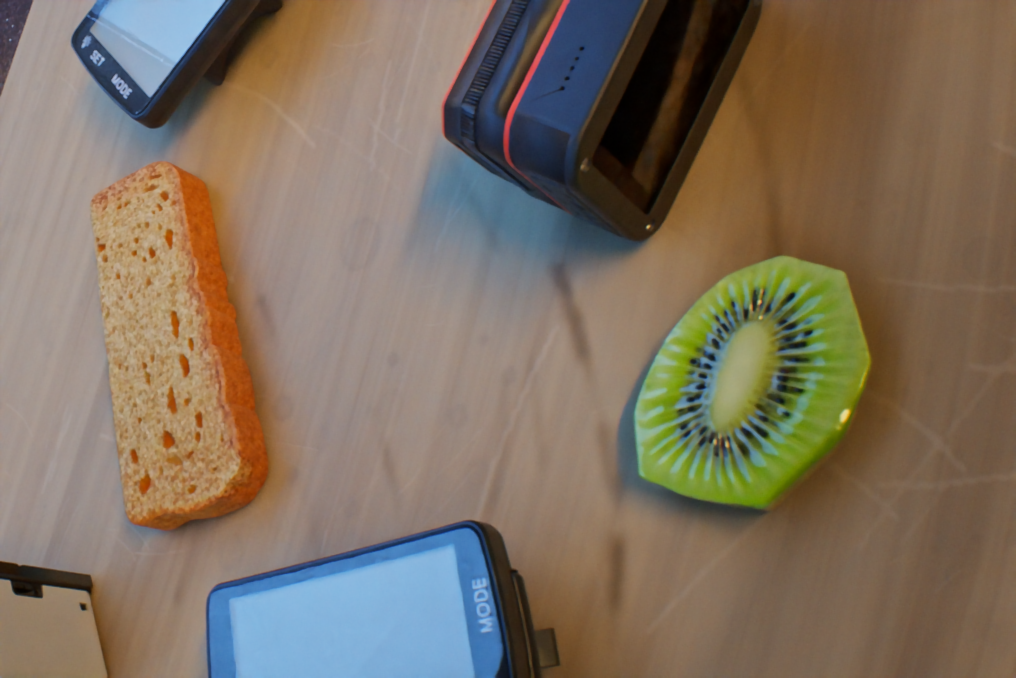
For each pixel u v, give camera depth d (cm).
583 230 25.9
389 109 30.9
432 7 31.0
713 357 21.9
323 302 30.4
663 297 24.0
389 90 31.1
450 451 26.4
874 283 20.9
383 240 29.7
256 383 31.0
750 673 20.2
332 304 30.2
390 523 26.9
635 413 22.6
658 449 22.0
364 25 32.4
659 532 22.4
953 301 19.7
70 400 35.8
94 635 31.4
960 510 18.5
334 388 29.3
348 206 30.8
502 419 25.8
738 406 21.2
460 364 27.0
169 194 33.6
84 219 38.0
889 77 21.8
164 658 30.1
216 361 30.4
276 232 32.3
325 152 32.0
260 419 30.6
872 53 22.2
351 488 28.0
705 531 21.8
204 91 36.1
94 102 39.6
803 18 23.6
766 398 20.8
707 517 21.9
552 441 24.8
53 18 42.9
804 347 20.6
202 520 30.8
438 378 27.3
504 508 25.0
